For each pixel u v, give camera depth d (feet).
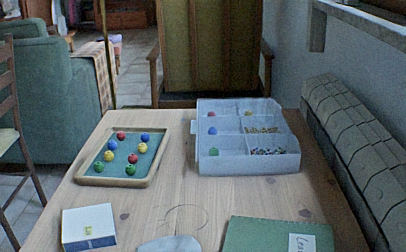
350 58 2.897
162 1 5.860
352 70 2.864
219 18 6.029
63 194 1.913
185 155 2.291
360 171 1.836
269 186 1.958
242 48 6.419
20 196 5.724
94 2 19.667
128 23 19.907
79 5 18.900
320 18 3.490
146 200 1.867
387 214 1.623
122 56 14.337
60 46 5.130
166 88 6.916
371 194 1.671
